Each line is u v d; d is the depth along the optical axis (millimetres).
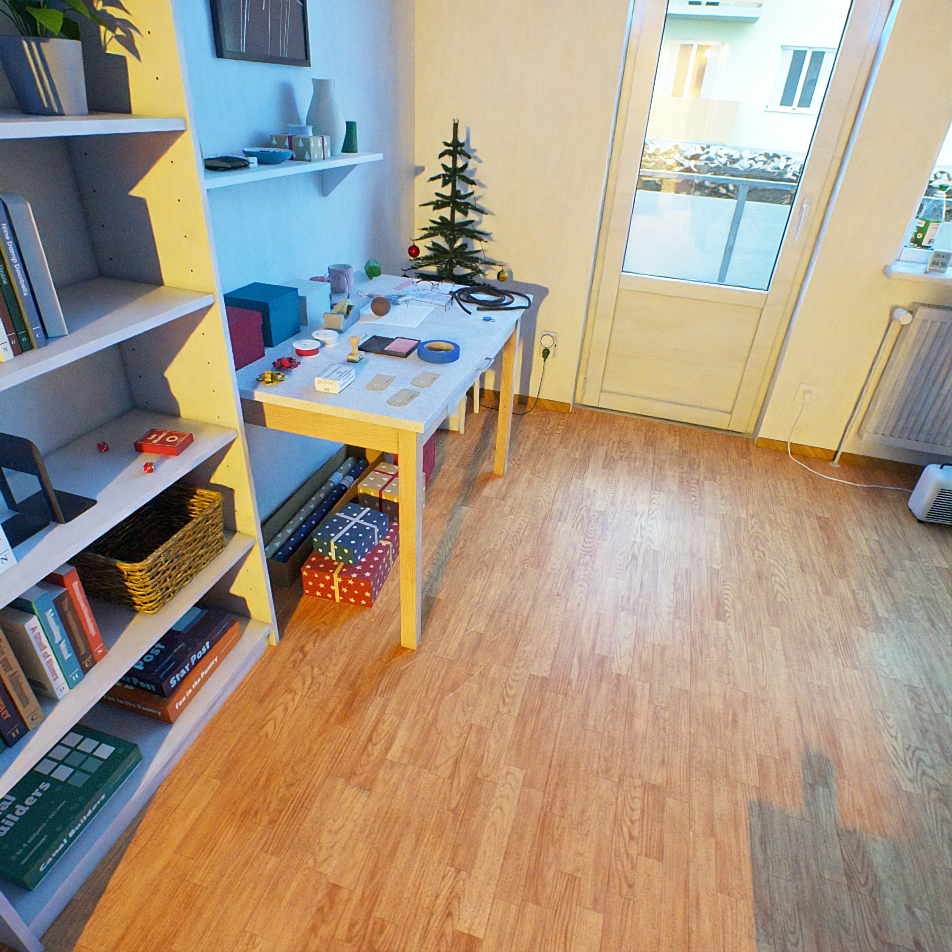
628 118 2510
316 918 1166
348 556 1853
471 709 1587
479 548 2151
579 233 2692
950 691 1725
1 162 1031
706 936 1177
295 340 1700
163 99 1041
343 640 1759
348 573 1840
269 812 1332
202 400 1352
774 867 1294
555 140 2539
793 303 2695
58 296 1135
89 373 1286
